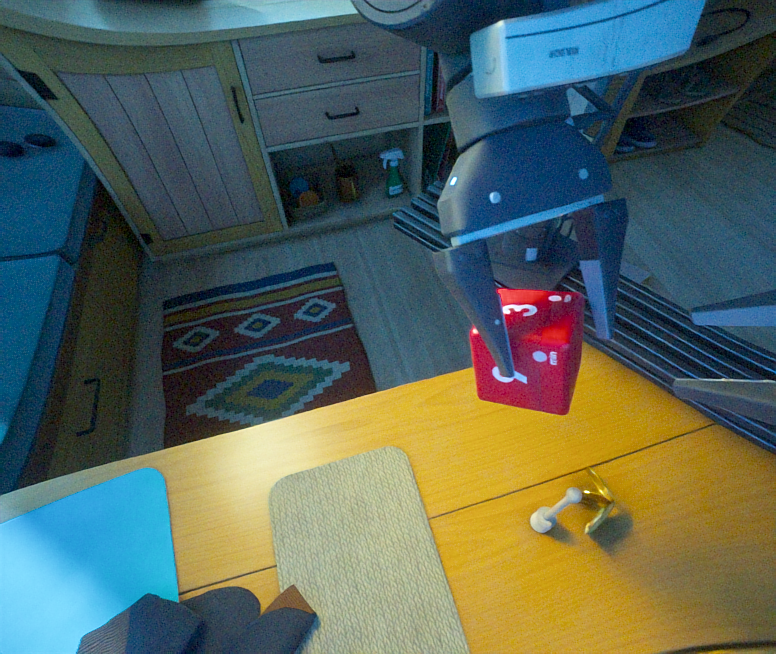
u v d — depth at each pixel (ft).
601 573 1.349
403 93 4.602
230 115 4.286
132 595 1.330
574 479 1.529
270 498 1.495
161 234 5.122
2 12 3.451
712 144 7.136
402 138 5.748
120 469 1.568
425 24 0.550
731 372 1.679
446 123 5.307
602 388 1.742
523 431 1.638
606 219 0.821
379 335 4.922
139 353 4.820
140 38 3.572
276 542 1.411
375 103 4.603
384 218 6.093
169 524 1.448
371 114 4.688
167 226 5.062
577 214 0.856
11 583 1.383
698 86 6.493
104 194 4.653
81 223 4.053
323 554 1.389
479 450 1.597
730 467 1.543
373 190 6.044
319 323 5.018
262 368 4.667
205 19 3.753
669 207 6.200
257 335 4.929
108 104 3.909
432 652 1.229
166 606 1.272
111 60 3.675
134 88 3.862
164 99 3.989
